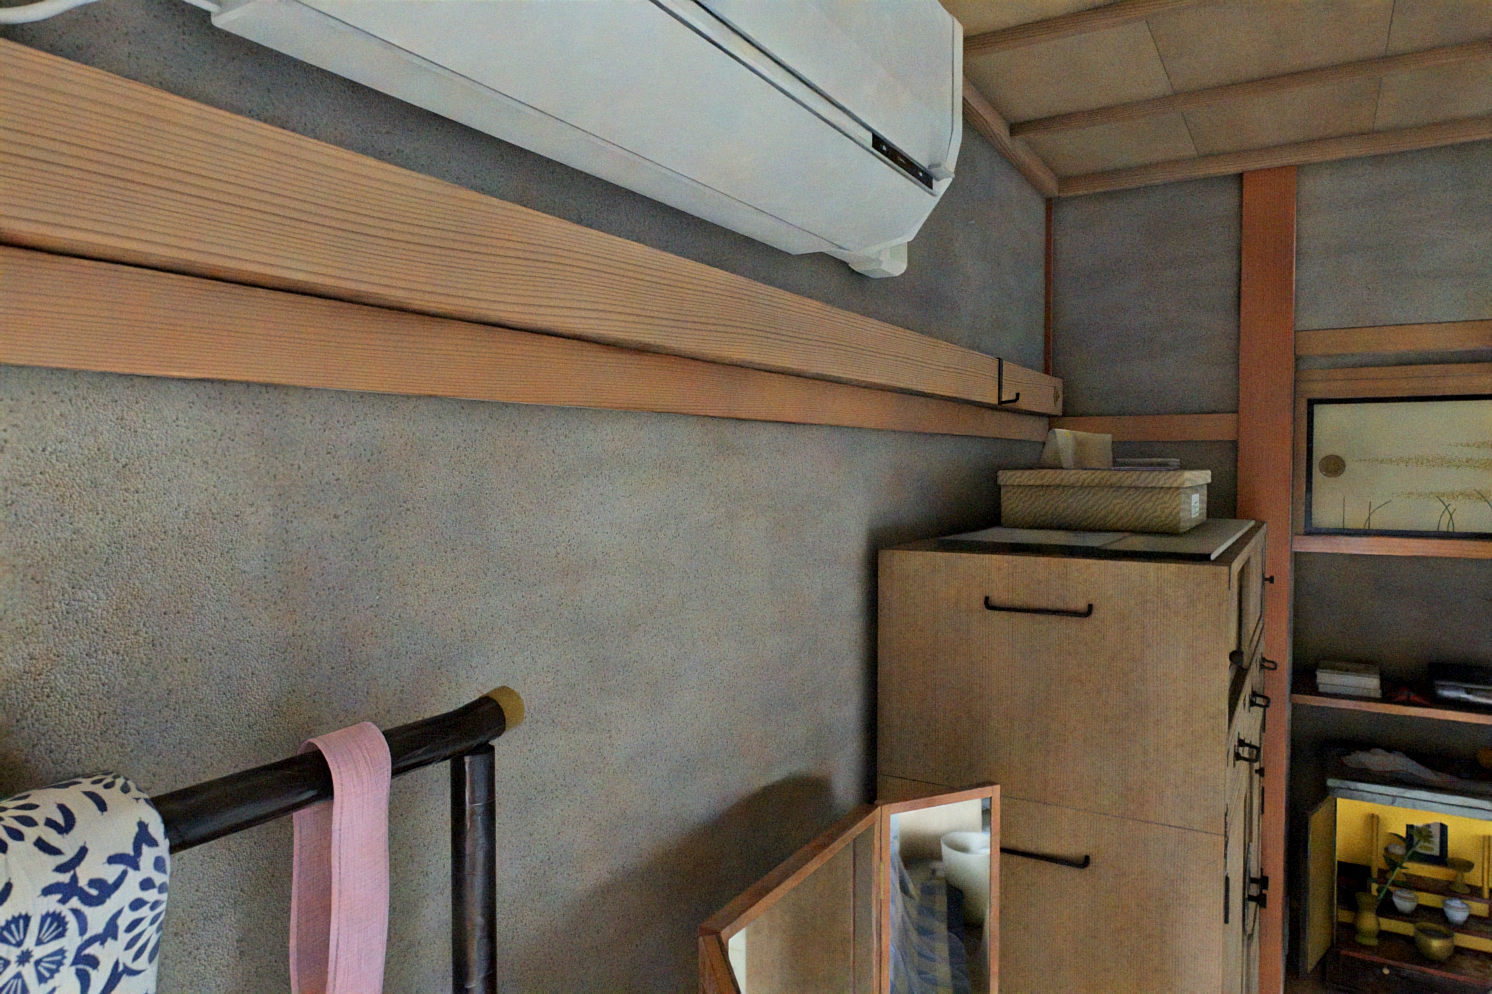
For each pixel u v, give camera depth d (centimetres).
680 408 101.2
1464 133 194.3
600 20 61.5
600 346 89.7
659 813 101.2
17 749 50.9
